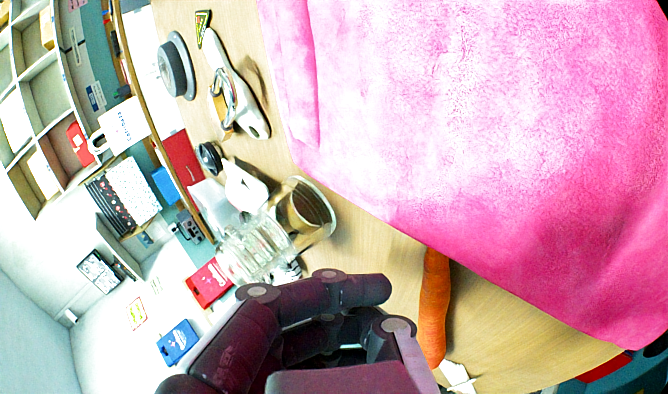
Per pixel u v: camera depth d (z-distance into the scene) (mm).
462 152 69
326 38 79
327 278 99
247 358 51
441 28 51
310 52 87
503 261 77
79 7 481
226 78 137
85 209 1108
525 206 61
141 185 1357
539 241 62
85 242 1150
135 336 1126
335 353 106
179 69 211
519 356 120
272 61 104
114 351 997
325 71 91
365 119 93
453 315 154
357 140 103
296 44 87
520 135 53
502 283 82
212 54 158
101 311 1227
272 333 69
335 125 107
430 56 58
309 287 91
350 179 117
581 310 52
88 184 1054
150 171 1489
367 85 82
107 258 1346
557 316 64
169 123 1130
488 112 56
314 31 80
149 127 1039
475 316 137
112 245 1219
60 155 831
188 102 285
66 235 993
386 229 154
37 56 388
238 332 57
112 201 1224
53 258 897
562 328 82
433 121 71
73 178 915
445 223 90
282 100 118
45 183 665
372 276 102
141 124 1016
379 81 77
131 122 963
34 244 728
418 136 80
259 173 242
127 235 1415
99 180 1098
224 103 189
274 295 80
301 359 87
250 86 165
